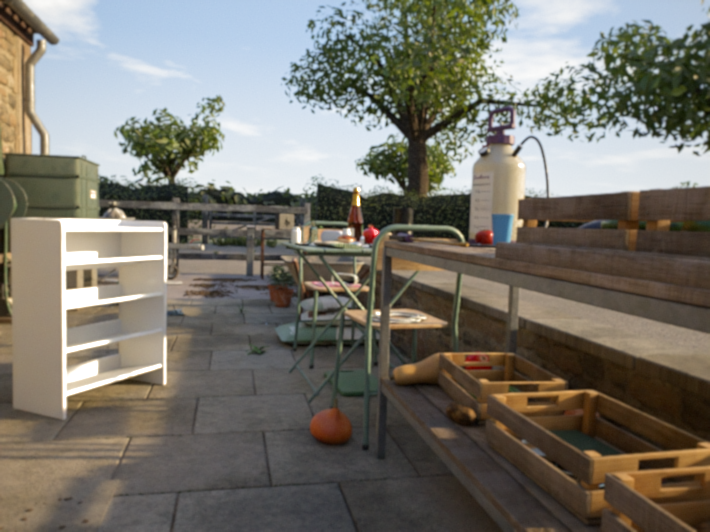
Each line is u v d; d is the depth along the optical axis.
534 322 2.173
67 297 2.692
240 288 7.011
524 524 1.070
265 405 2.646
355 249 2.641
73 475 1.881
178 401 2.663
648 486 1.010
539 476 1.212
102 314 4.902
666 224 0.899
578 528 1.062
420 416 1.651
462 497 1.813
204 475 1.911
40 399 2.420
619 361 1.695
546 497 1.180
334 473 1.957
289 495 1.792
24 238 2.404
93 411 2.495
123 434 2.244
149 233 2.887
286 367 3.340
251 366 3.337
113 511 1.661
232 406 2.618
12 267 2.444
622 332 1.995
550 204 1.205
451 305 3.065
